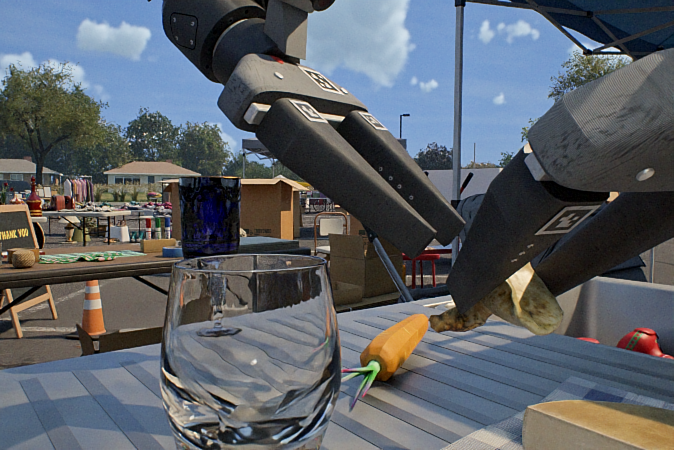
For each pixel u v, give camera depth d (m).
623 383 0.406
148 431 0.320
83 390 0.385
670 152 0.172
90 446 0.301
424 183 0.327
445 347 0.497
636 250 0.260
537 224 0.197
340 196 0.279
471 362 0.455
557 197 0.186
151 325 4.055
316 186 0.282
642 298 0.844
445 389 0.392
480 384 0.403
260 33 0.331
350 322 0.594
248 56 0.305
